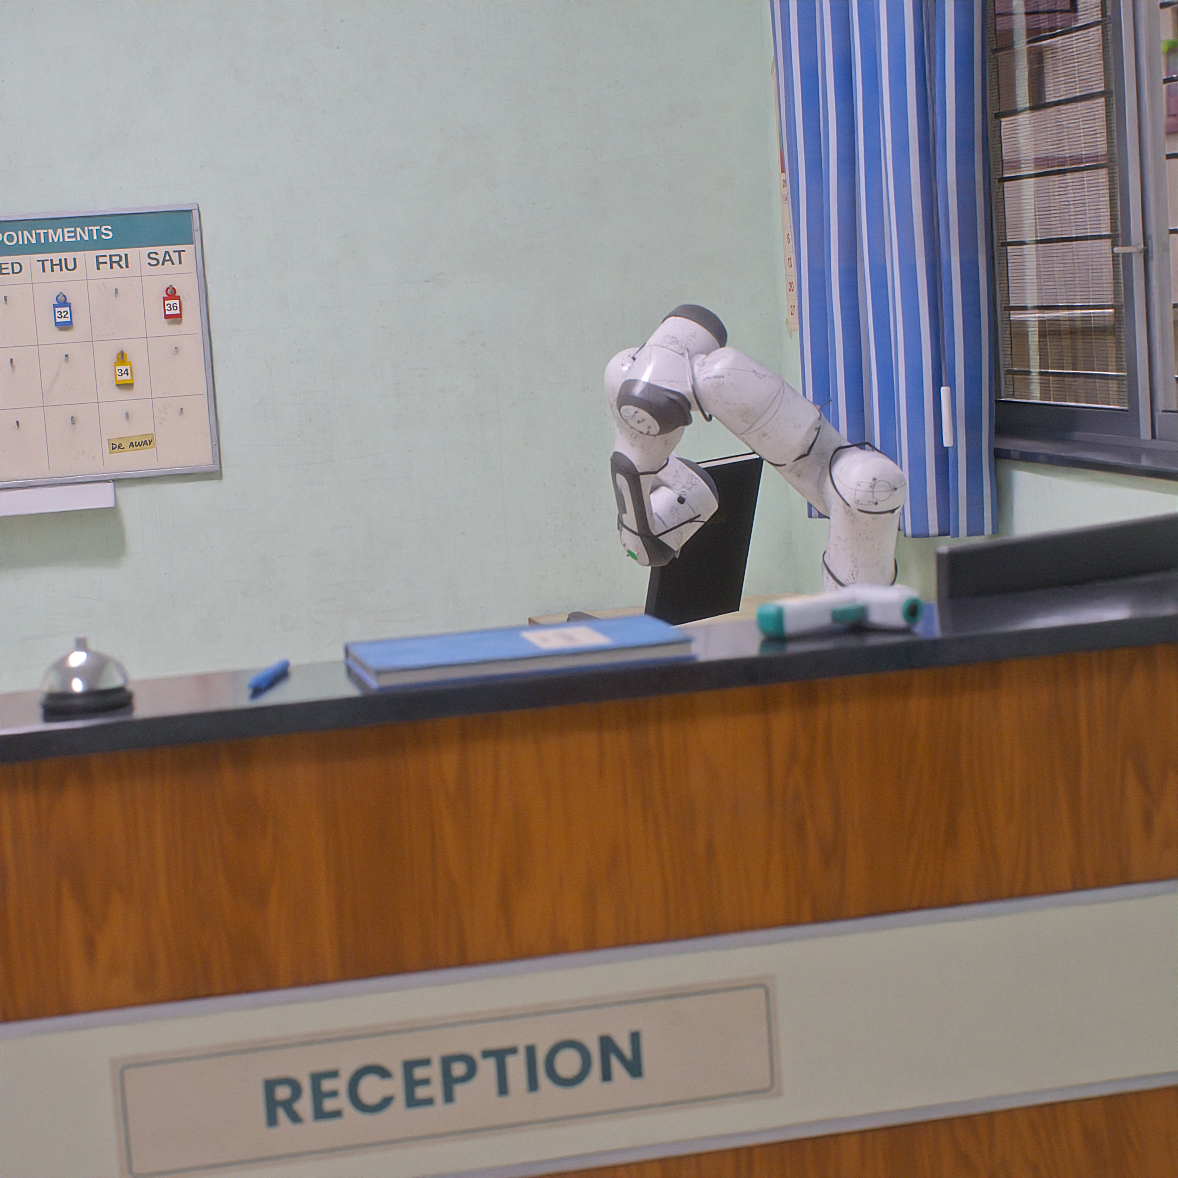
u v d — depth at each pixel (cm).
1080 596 264.1
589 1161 245.0
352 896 238.2
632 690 236.8
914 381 421.9
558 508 535.8
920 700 248.3
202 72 511.9
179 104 511.6
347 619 528.6
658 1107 246.1
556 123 528.0
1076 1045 254.8
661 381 391.7
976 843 250.9
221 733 229.2
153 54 509.6
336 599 527.7
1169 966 256.1
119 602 518.4
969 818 250.5
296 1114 238.6
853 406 449.3
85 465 513.0
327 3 515.8
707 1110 247.2
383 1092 240.2
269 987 237.4
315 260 520.2
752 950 246.6
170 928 234.9
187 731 228.5
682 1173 247.7
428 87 521.7
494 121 525.3
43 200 507.8
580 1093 244.3
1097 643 246.2
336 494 525.7
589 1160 244.9
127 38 508.2
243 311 518.1
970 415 418.5
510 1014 242.1
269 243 517.9
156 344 513.7
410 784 238.4
